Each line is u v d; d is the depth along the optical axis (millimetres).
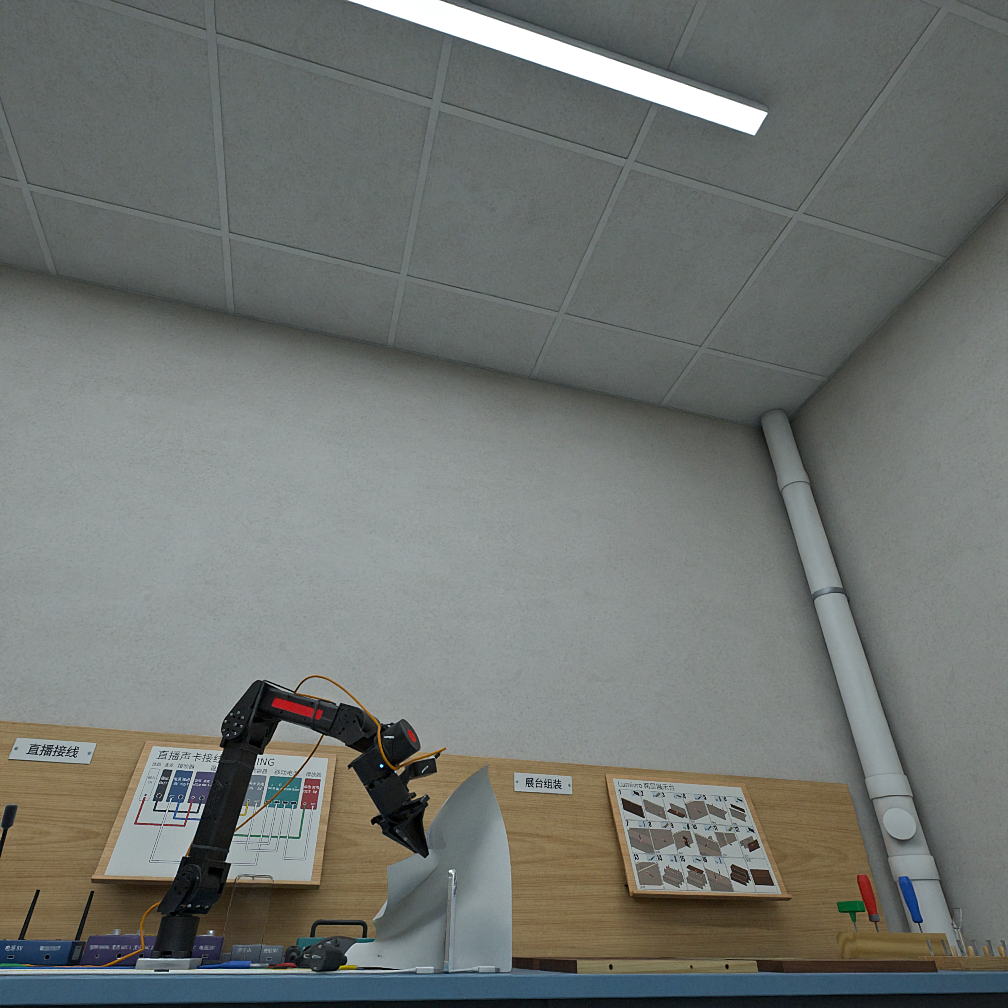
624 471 2579
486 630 2028
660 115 1861
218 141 1923
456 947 1103
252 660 1781
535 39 1665
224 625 1811
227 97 1827
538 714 1925
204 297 2391
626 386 2760
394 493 2214
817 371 2683
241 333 2415
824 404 2721
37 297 2246
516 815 1734
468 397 2562
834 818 1989
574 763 1874
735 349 2586
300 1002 954
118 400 2111
